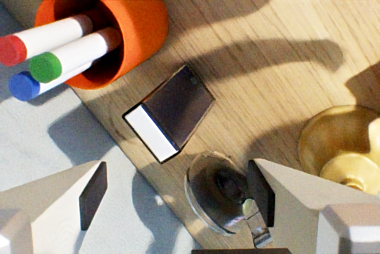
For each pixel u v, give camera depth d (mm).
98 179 124
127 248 356
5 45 230
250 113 355
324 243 70
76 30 284
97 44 272
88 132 390
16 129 326
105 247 337
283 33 318
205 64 348
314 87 329
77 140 373
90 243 327
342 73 318
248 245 416
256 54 331
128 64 284
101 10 322
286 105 342
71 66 244
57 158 344
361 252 62
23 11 378
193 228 428
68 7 310
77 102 398
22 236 66
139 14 289
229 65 342
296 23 312
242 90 348
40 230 78
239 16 323
